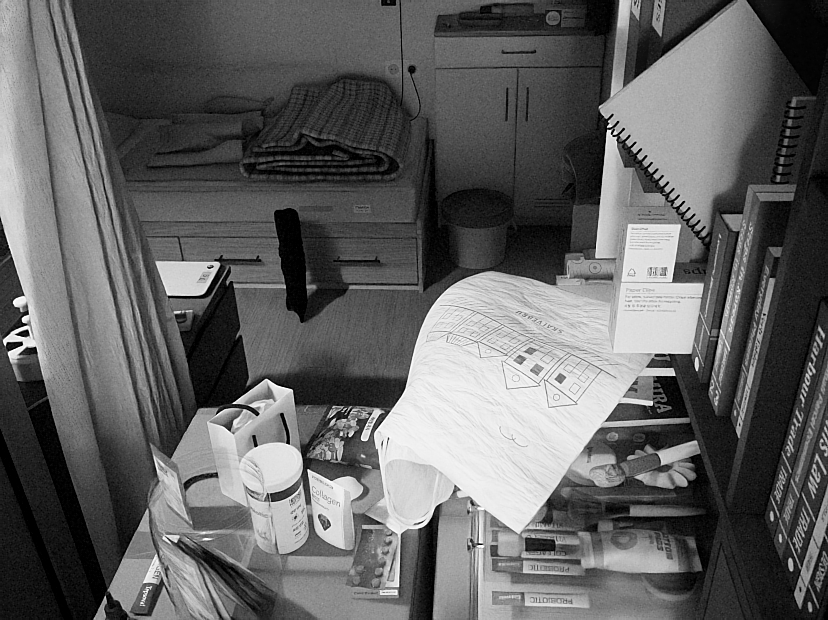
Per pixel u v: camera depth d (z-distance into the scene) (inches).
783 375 27.33
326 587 41.87
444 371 41.11
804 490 26.75
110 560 60.21
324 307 136.36
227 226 135.47
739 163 35.86
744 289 32.23
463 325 43.97
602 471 38.32
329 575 42.53
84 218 49.94
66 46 45.93
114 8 155.82
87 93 48.33
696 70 33.94
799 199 24.31
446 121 148.45
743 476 29.74
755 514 30.64
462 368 40.99
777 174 35.17
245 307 137.19
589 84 142.96
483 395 40.03
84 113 48.06
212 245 137.58
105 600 41.64
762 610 27.05
